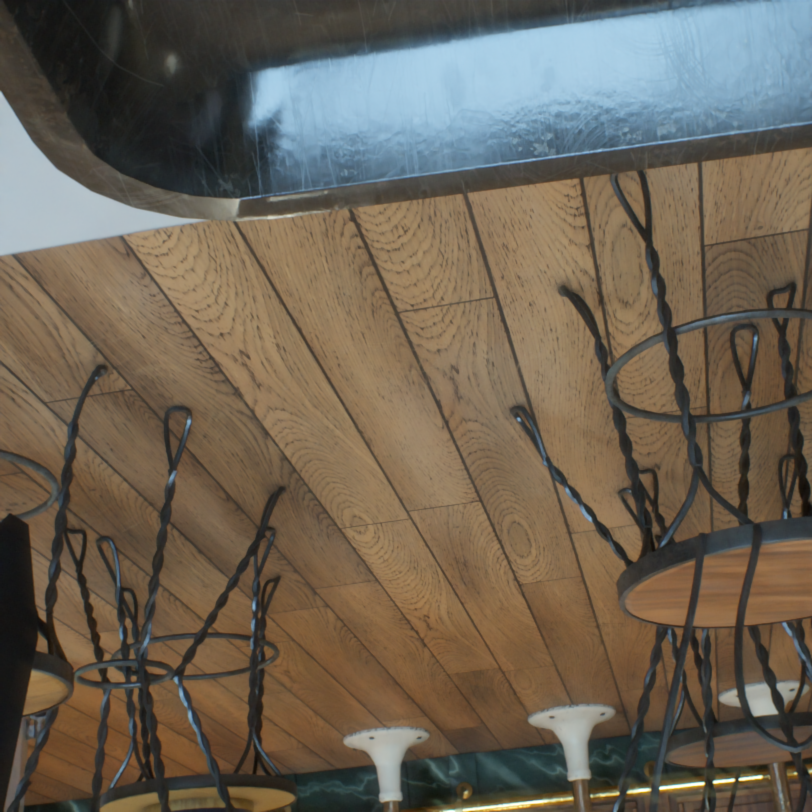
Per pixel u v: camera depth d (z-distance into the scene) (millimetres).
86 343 2097
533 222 1894
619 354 2267
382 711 4317
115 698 3934
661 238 1956
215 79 296
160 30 286
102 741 2465
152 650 3545
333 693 4073
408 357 2219
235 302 2023
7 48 251
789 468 2770
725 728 2574
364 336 2145
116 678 3751
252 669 2771
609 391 1892
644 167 300
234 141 298
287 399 2320
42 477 2527
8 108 317
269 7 289
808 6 291
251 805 2737
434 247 1931
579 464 2668
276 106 298
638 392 2401
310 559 3028
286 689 3991
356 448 2520
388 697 4166
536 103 295
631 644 3847
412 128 296
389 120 297
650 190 1846
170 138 293
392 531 2914
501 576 3233
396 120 297
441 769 4978
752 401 2471
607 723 4717
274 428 2417
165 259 1905
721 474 2771
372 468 2607
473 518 2882
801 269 2065
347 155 297
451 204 1839
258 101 298
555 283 2046
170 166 293
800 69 291
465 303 2078
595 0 291
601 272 2028
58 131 273
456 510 2834
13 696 81
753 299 2136
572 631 3687
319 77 298
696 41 292
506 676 4053
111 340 2095
